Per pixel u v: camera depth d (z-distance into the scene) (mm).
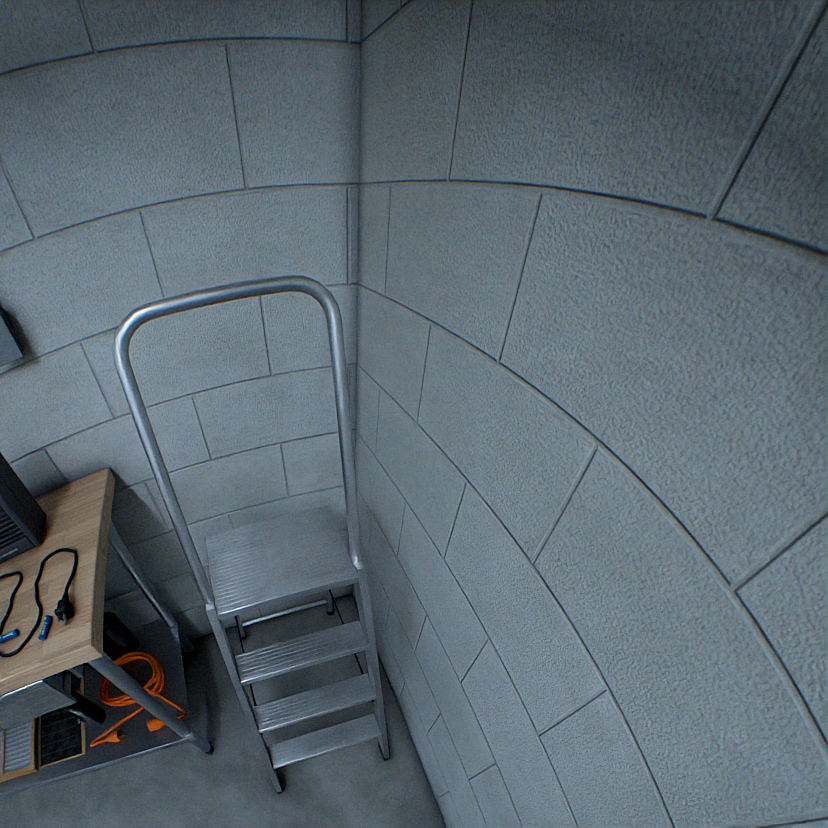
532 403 357
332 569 780
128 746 1174
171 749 1426
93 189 304
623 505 303
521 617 552
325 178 383
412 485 761
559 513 396
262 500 1103
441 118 211
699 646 268
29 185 264
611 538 334
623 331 211
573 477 352
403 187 325
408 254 404
